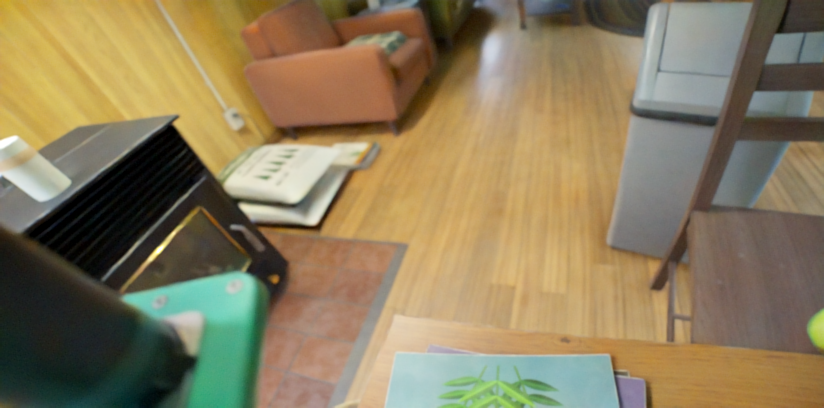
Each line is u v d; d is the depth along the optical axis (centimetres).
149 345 7.3
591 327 103.7
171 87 164.9
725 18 71.5
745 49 52.9
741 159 78.4
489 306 116.9
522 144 182.4
